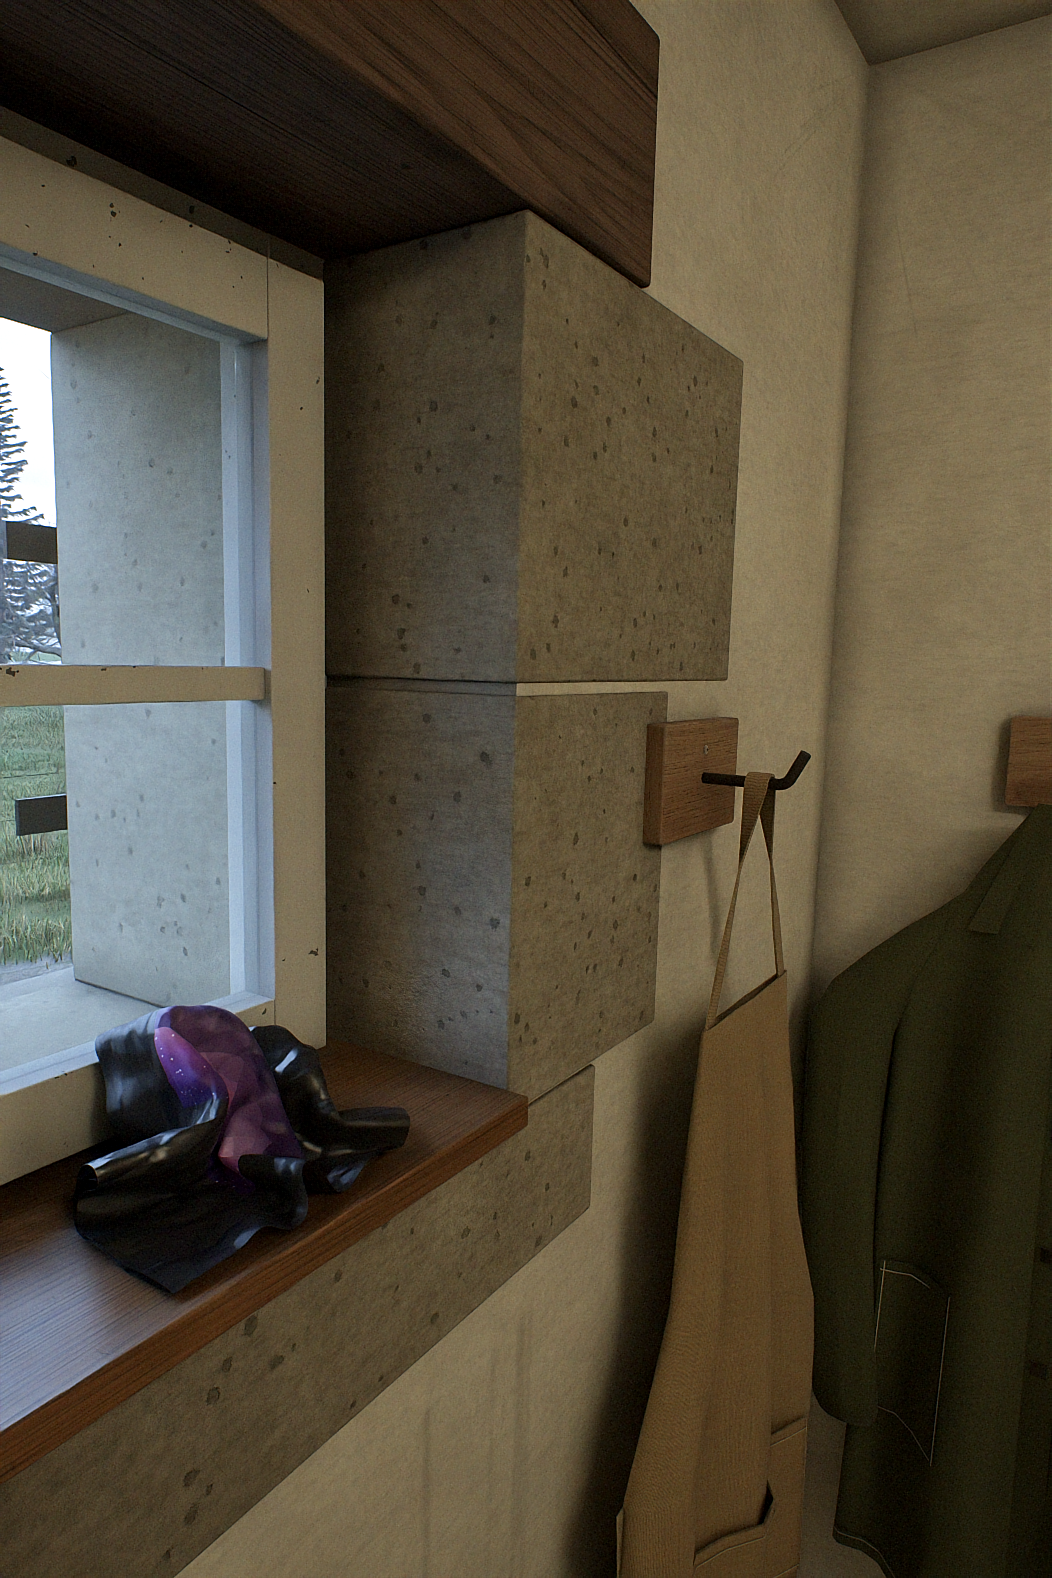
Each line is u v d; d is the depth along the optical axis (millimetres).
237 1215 520
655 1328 970
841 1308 1203
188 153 568
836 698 1247
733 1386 884
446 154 562
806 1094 1211
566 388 679
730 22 842
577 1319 828
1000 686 1145
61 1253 499
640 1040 880
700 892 963
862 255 1179
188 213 621
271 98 509
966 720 1168
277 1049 610
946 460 1152
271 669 667
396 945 742
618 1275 887
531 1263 755
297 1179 528
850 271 1168
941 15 1061
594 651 744
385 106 514
